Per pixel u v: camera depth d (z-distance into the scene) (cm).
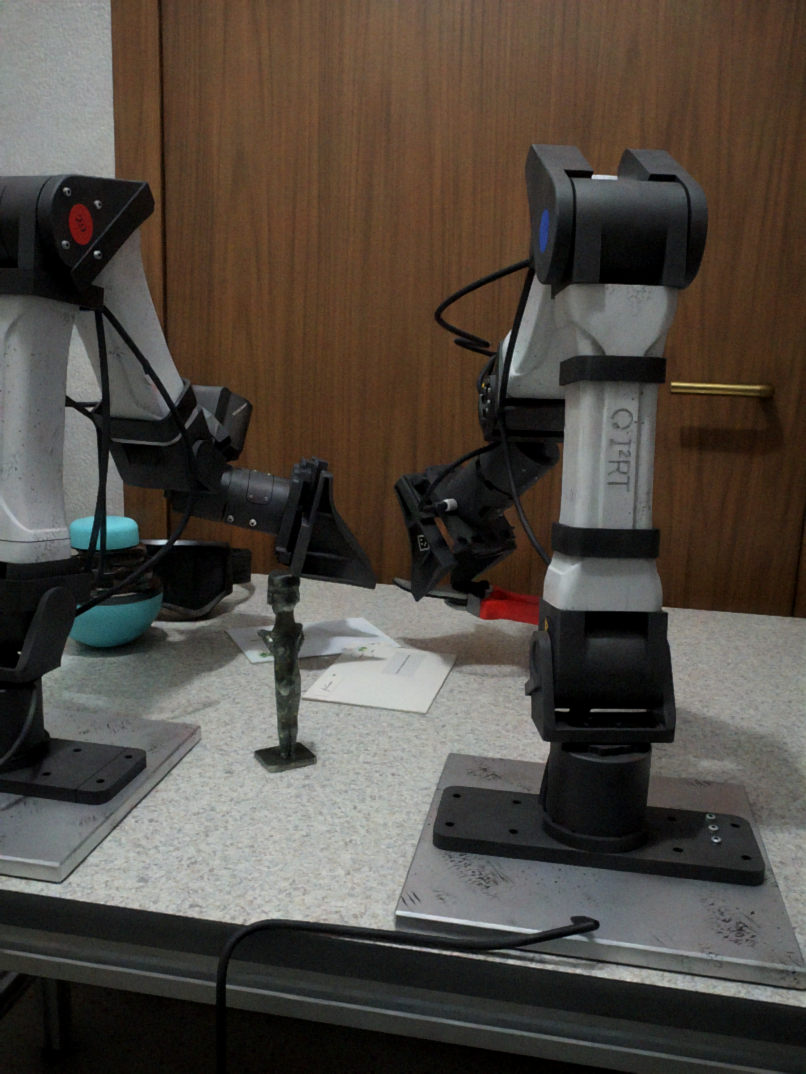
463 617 114.9
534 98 125.0
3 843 59.4
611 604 58.8
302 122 131.3
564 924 53.2
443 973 52.6
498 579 138.8
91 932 56.4
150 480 85.5
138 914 55.5
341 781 72.0
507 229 128.9
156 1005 162.0
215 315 139.1
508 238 129.1
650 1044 53.1
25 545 65.4
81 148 139.3
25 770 66.9
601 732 58.7
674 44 120.6
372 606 118.2
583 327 57.4
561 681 58.8
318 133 131.2
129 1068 148.1
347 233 133.1
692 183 58.2
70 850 58.9
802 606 130.4
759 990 50.3
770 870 59.4
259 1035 155.9
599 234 56.5
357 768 74.2
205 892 57.3
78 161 139.8
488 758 73.7
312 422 139.5
